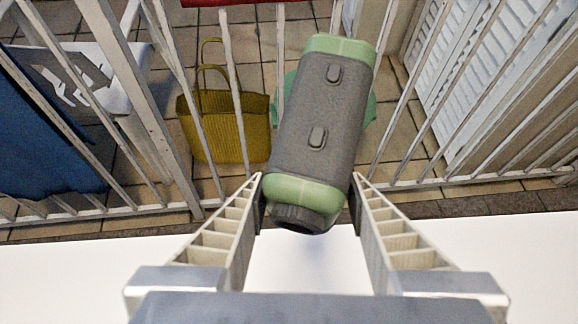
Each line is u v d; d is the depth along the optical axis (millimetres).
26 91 760
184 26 2110
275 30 2091
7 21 2131
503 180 1531
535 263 503
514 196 1490
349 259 505
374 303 73
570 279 491
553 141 1317
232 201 147
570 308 470
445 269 98
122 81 748
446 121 1525
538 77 901
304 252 511
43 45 1394
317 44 177
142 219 1429
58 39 2042
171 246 516
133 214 1336
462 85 1380
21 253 510
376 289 115
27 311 467
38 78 944
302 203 150
